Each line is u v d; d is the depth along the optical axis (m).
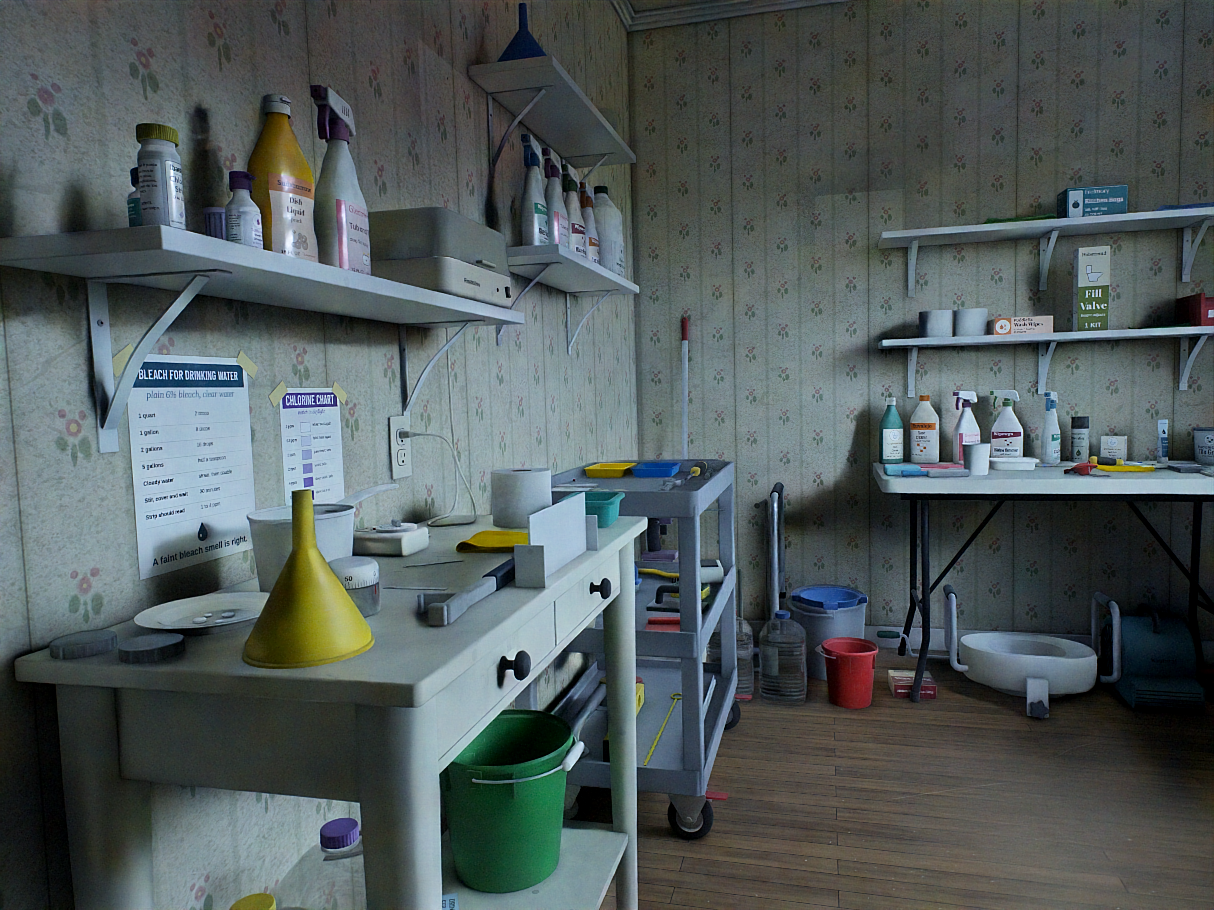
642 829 1.957
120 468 0.924
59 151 0.856
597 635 1.869
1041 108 2.981
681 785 1.848
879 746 2.370
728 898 1.685
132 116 0.946
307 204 1.062
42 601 0.833
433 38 1.673
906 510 3.201
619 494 1.529
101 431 0.897
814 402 3.253
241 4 1.124
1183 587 2.992
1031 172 3.005
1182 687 2.539
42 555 0.833
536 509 1.487
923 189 3.096
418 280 1.295
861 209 3.155
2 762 0.793
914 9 3.057
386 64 1.492
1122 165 2.934
